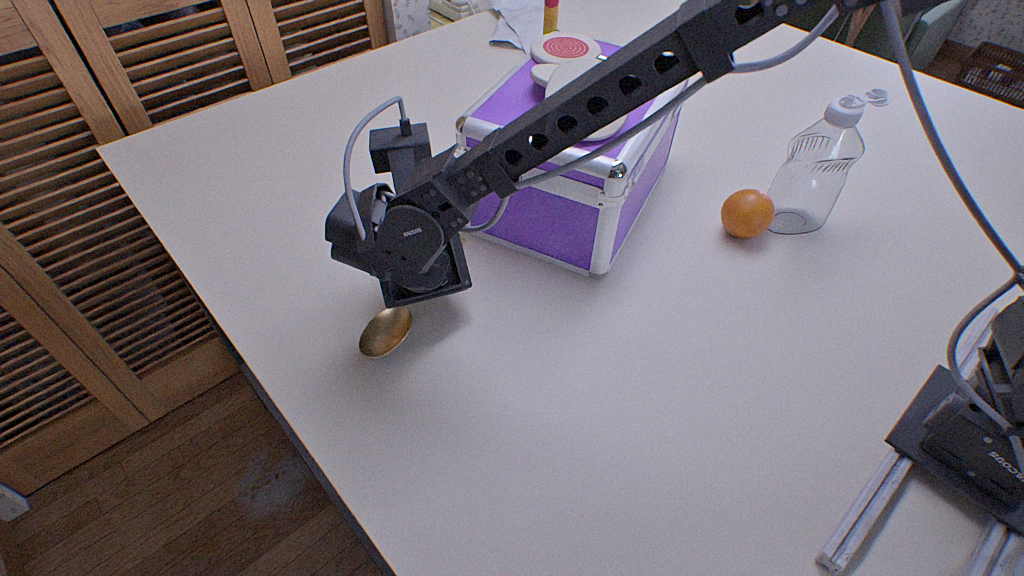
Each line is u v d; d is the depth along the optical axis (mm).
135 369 1509
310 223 821
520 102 714
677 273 762
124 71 1010
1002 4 2756
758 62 360
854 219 842
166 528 1331
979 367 546
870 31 2296
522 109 703
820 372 657
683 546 525
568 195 676
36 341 1185
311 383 639
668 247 796
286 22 1157
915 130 1008
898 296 739
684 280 754
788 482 568
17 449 1282
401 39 1324
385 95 1067
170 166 910
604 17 1317
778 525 539
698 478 570
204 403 1556
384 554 517
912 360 670
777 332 696
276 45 1165
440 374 649
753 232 773
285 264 765
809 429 608
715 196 875
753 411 622
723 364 663
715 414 619
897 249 799
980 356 531
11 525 1332
